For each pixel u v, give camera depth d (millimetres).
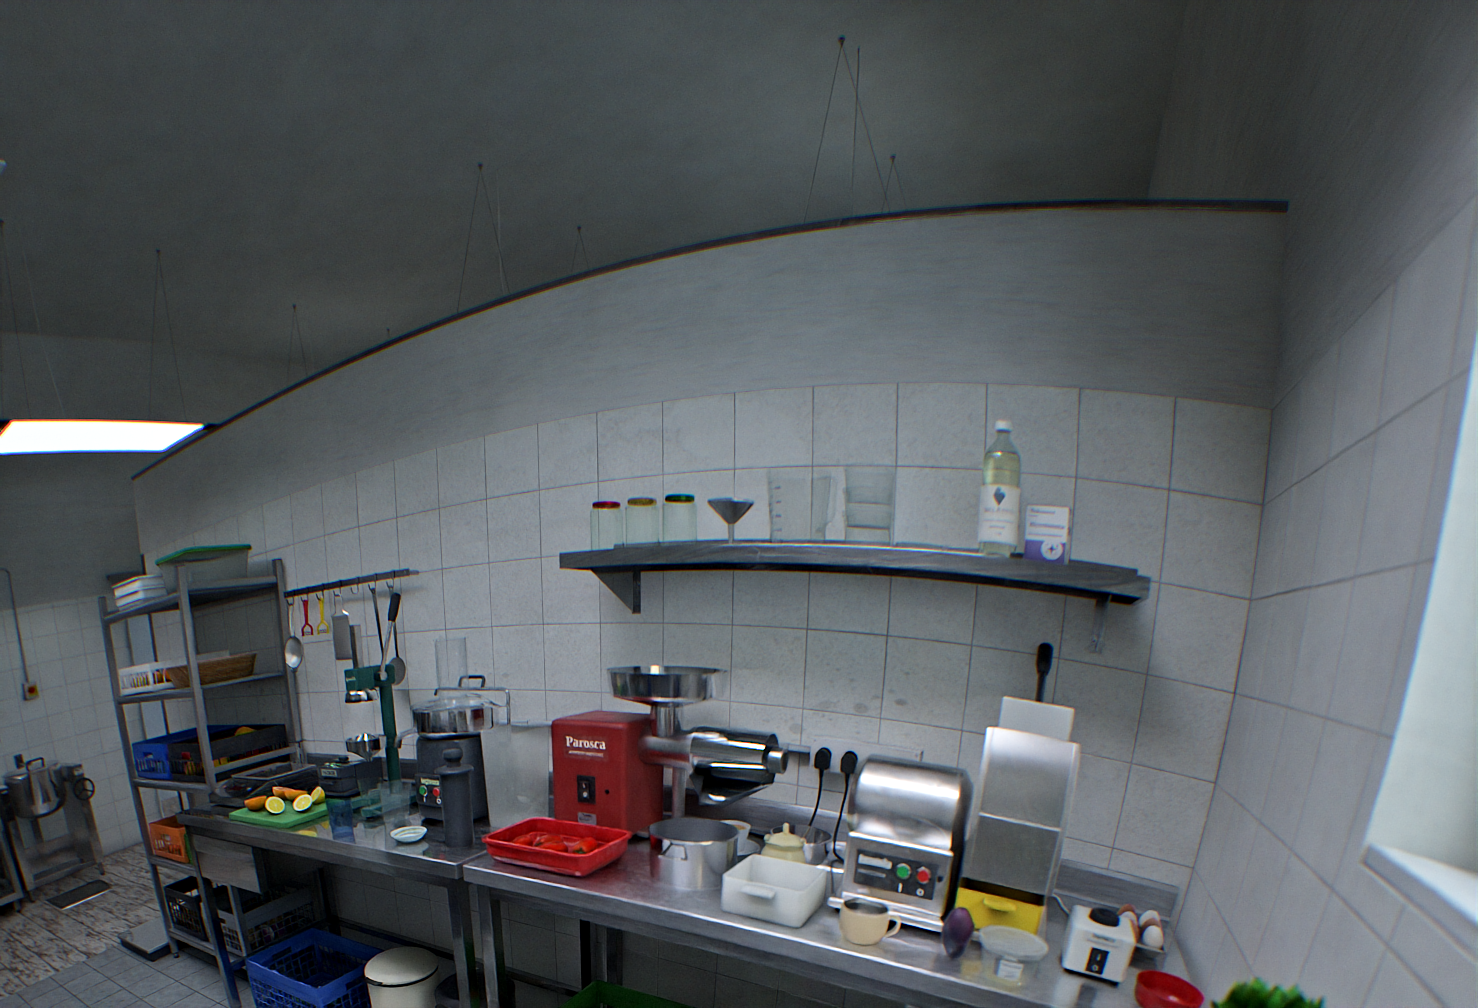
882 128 1980
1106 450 1056
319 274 3376
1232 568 1020
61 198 1958
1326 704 686
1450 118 254
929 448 1252
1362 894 562
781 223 2962
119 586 2400
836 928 1322
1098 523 1138
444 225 2990
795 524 1495
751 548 1352
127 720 4929
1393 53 296
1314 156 506
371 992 2338
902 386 1211
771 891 1306
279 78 1606
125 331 3509
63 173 1800
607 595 1839
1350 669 612
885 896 1340
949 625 1418
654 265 1316
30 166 1685
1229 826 1096
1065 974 1154
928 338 1127
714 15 1439
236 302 3525
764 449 1441
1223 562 1025
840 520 1436
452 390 1759
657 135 2206
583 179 2595
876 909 1281
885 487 1346
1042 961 1199
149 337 3708
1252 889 929
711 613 1713
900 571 1418
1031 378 1063
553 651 2009
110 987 3065
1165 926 1353
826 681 1637
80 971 3231
